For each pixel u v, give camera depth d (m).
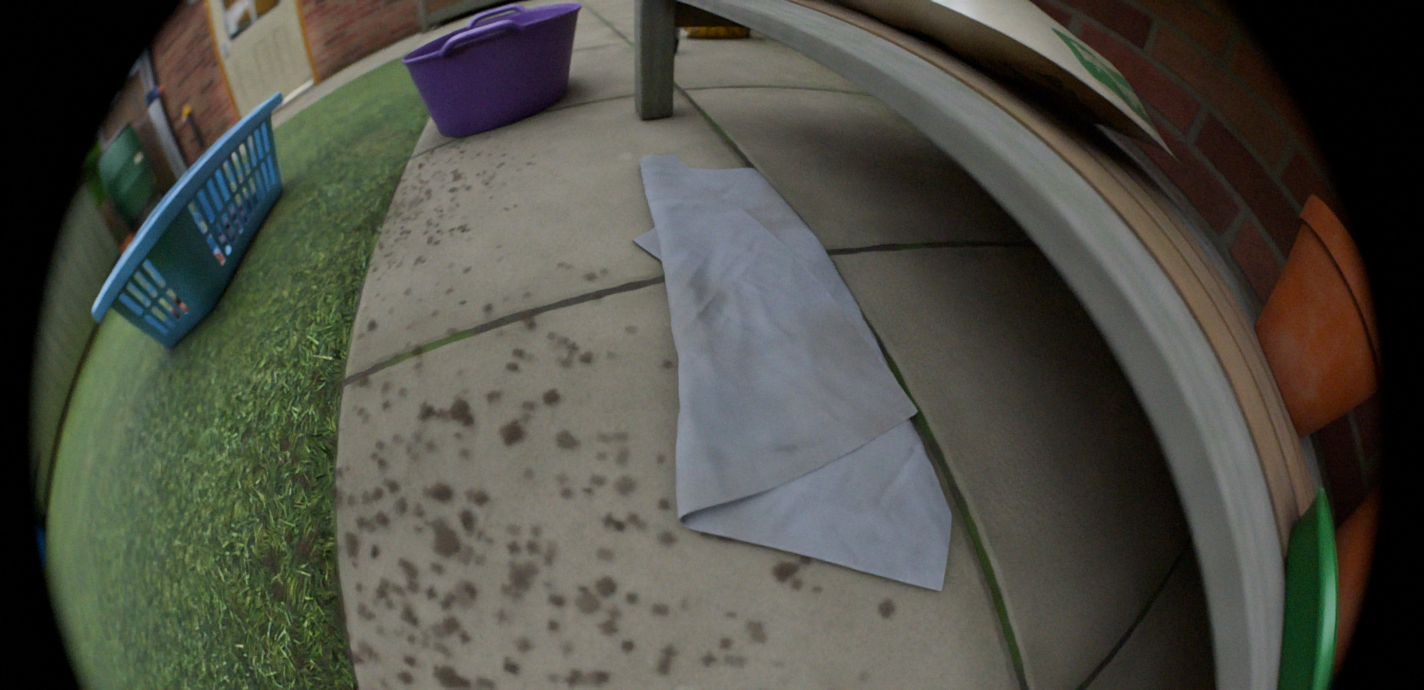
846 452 0.299
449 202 0.428
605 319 0.347
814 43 0.166
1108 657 0.227
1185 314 0.085
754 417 0.305
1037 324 0.386
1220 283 0.128
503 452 0.293
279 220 0.465
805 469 0.292
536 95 0.506
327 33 1.172
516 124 0.527
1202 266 0.126
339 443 0.285
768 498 0.284
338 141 0.617
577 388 0.318
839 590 0.263
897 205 0.452
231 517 0.237
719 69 0.654
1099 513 0.290
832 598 0.261
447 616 0.239
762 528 0.275
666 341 0.339
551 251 0.382
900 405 0.311
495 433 0.299
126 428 0.241
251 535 0.235
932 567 0.266
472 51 0.367
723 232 0.390
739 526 0.275
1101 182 0.126
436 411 0.304
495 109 0.485
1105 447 0.322
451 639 0.232
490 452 0.292
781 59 0.727
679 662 0.240
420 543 0.258
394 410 0.302
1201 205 0.197
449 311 0.348
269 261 0.407
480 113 0.480
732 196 0.424
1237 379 0.077
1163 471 0.314
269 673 0.183
